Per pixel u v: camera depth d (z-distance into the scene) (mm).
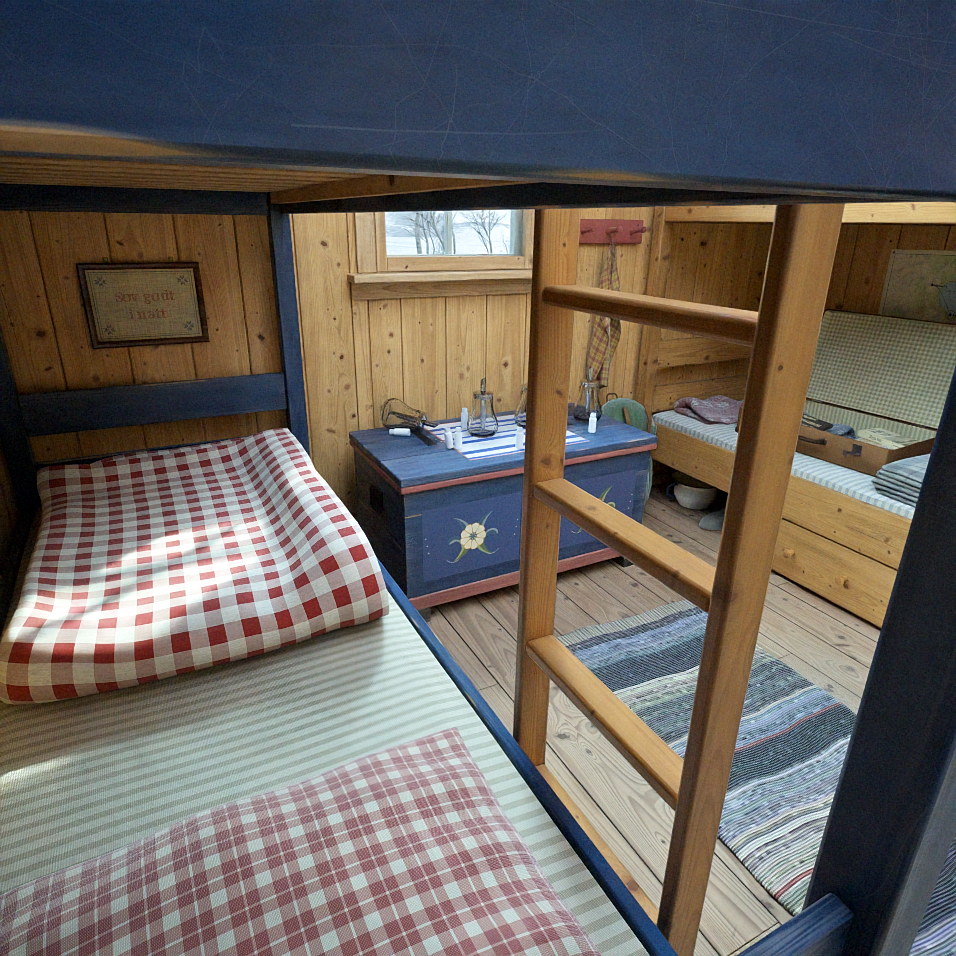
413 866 692
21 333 1794
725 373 3143
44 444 1908
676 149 182
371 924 631
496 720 1106
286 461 1693
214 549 1388
